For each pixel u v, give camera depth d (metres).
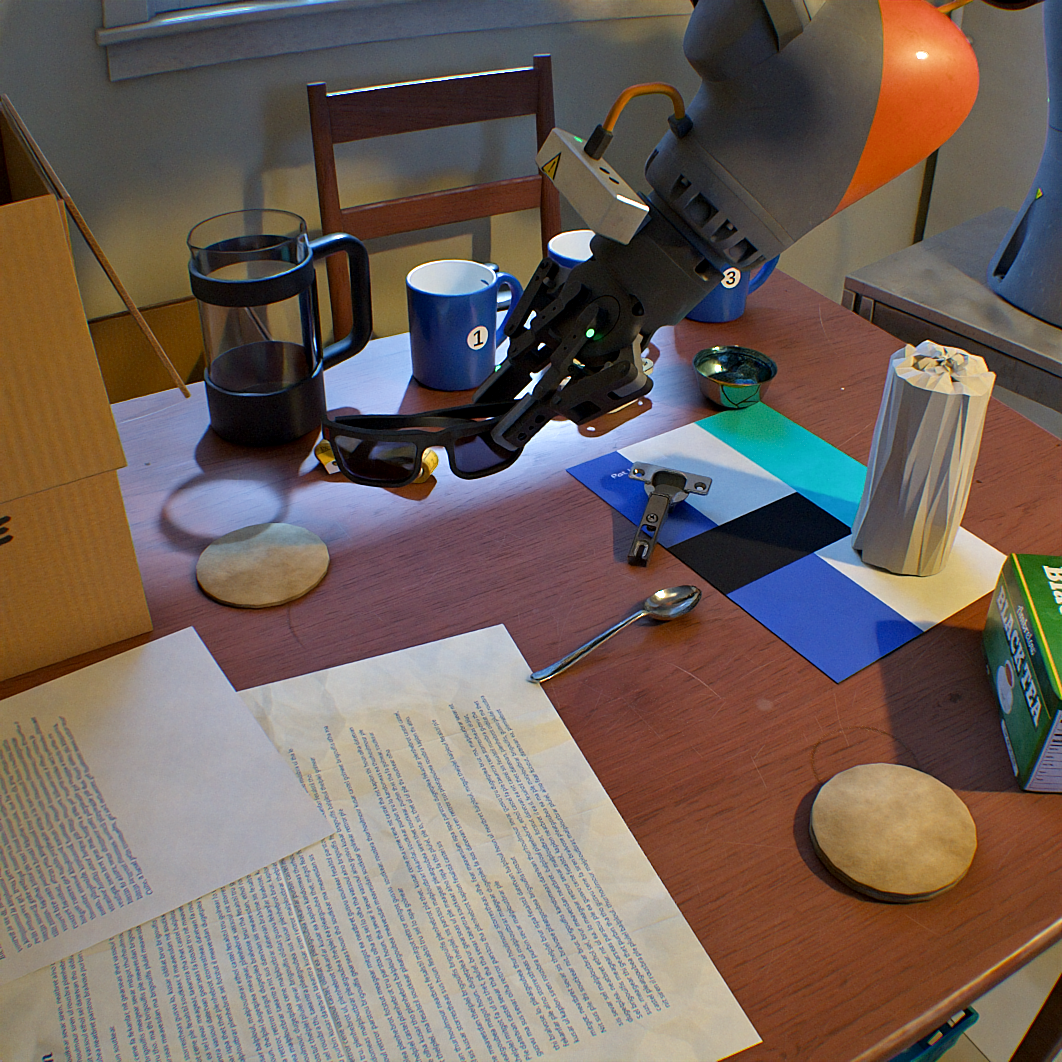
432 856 0.596
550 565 0.808
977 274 1.211
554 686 0.708
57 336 0.552
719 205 0.634
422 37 1.605
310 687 0.698
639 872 0.592
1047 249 1.103
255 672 0.708
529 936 0.557
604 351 0.685
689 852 0.605
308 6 1.461
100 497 0.665
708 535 0.841
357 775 0.641
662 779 0.648
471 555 0.814
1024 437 0.978
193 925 0.550
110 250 1.534
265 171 1.595
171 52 1.418
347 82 1.585
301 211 1.659
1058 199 1.084
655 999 0.528
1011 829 0.618
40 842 0.585
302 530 0.824
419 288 1.006
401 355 1.061
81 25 1.343
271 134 1.569
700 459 0.926
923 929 0.563
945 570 0.814
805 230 0.662
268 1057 0.492
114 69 1.389
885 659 0.736
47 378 0.549
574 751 0.663
